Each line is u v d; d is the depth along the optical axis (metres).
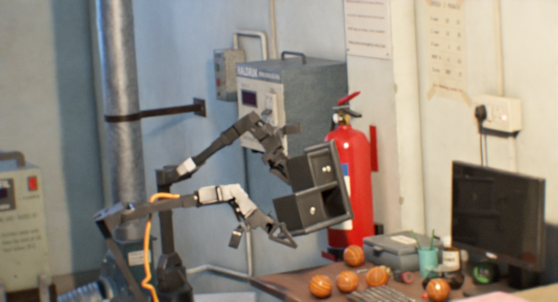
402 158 4.534
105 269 6.250
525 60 4.001
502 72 4.103
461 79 4.305
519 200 3.811
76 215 7.382
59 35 7.243
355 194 4.569
